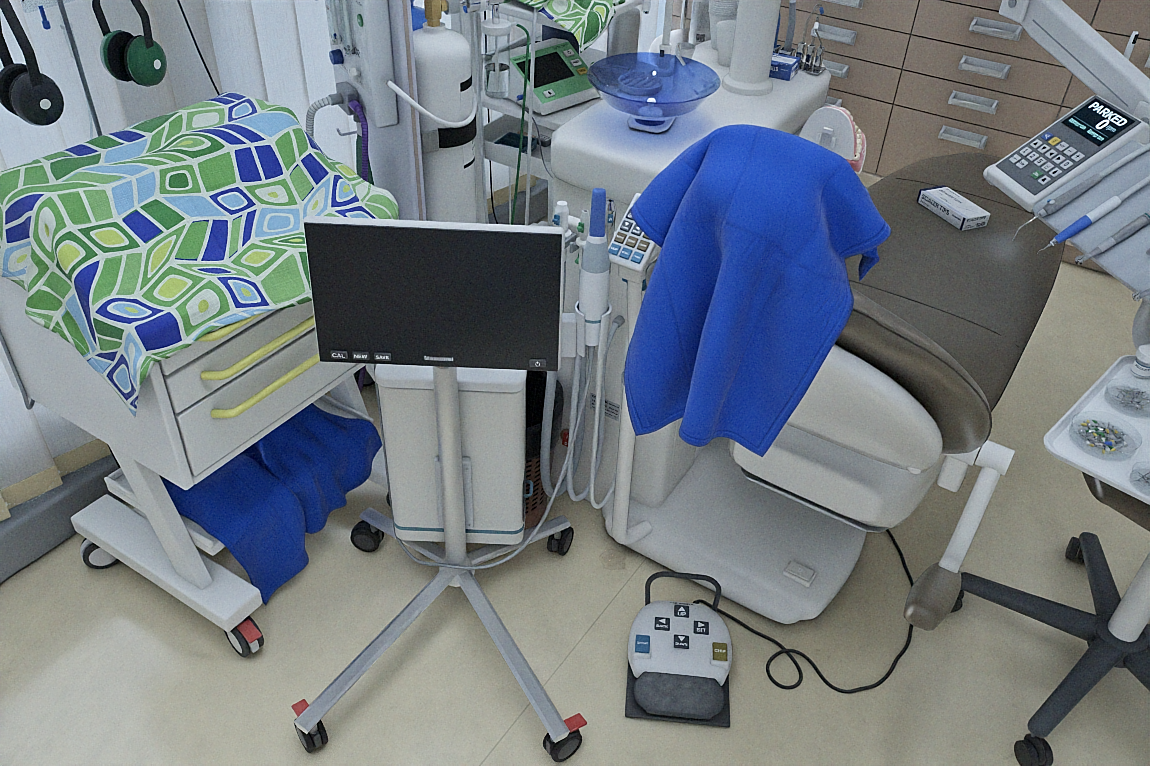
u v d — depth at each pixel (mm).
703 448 2301
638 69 2500
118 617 1979
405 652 1935
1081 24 1779
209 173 1603
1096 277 3147
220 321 1496
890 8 3080
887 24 3109
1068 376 2729
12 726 1788
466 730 1808
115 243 1470
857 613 2053
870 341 1226
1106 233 1577
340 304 1535
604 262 1497
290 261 1592
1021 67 2961
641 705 1818
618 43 2434
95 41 1795
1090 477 1629
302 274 1601
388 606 2022
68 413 1711
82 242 1444
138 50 1653
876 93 3238
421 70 1917
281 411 1727
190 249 1535
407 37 1833
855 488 1794
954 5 2976
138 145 1621
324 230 1471
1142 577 1791
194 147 1596
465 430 1790
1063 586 2134
